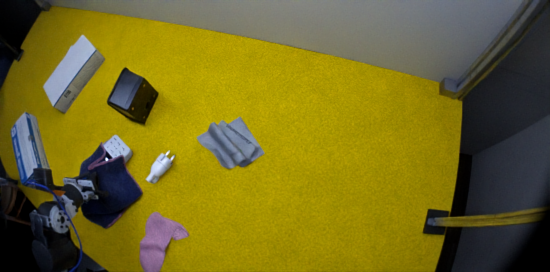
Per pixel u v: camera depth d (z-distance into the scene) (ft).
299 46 2.410
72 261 1.174
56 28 3.020
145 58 2.566
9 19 5.305
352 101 2.167
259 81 2.329
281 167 1.995
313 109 2.173
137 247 1.760
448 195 1.710
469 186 3.891
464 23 1.466
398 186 1.818
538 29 1.349
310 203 1.851
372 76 2.244
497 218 0.901
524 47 1.580
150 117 2.277
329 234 1.728
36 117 2.406
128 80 2.027
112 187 1.838
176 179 2.015
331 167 1.954
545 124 2.182
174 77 2.431
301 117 2.154
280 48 2.452
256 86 2.311
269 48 2.463
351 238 1.693
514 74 1.911
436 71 2.030
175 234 1.787
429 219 1.624
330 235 1.724
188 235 1.788
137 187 1.962
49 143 2.241
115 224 1.853
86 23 2.941
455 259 3.282
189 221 1.856
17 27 5.712
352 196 1.836
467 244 3.153
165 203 1.930
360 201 1.811
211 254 1.727
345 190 1.864
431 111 2.042
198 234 1.805
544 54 1.498
